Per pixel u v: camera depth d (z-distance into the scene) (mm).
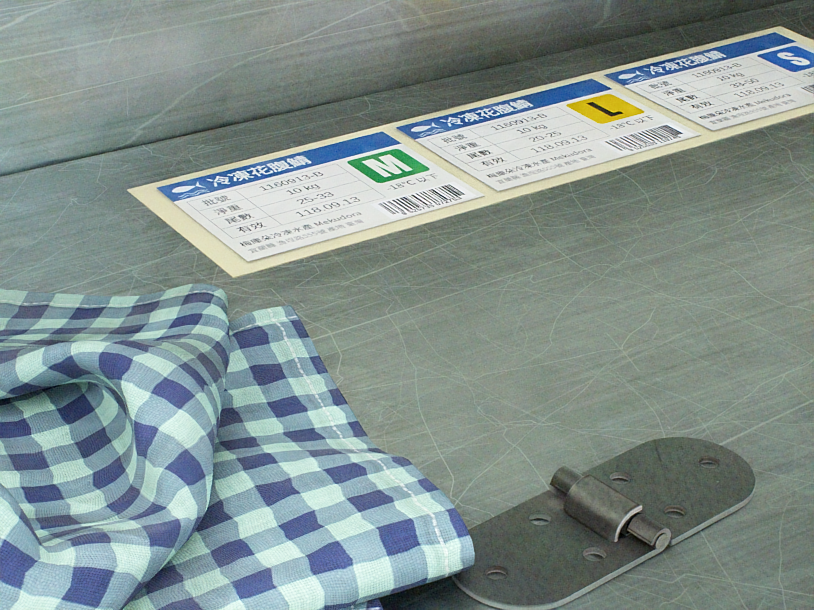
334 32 741
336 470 493
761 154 711
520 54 797
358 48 751
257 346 569
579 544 483
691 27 835
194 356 521
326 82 749
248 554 463
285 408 542
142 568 438
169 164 698
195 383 499
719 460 519
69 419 529
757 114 743
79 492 495
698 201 674
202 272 621
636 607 464
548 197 675
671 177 692
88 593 427
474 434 534
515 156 705
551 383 560
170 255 632
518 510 496
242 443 521
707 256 635
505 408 547
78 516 483
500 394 554
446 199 671
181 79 713
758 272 625
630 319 595
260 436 526
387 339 582
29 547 428
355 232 648
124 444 508
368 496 478
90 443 517
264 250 633
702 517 494
